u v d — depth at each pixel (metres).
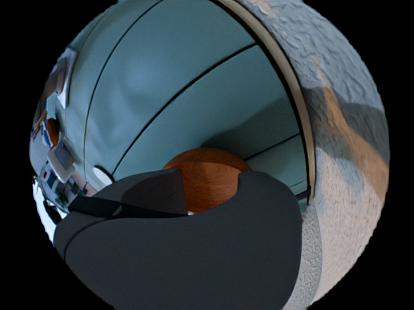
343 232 0.066
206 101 0.119
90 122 0.143
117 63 0.084
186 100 0.120
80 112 0.127
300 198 0.226
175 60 0.090
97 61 0.071
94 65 0.074
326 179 0.156
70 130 0.159
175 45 0.079
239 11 0.054
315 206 0.296
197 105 0.123
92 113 0.131
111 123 0.145
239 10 0.053
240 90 0.107
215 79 0.103
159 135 0.154
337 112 0.064
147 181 0.060
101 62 0.075
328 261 0.085
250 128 0.134
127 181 0.052
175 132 0.149
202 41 0.076
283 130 0.129
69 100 0.101
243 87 0.105
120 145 0.174
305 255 0.205
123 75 0.097
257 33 0.074
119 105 0.124
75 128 0.154
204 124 0.138
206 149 0.115
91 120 0.140
